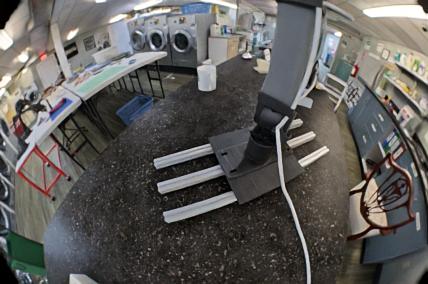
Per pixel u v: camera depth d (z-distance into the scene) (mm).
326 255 177
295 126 434
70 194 242
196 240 225
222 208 271
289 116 194
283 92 186
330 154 365
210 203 262
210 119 454
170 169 329
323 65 5441
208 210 261
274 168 306
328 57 5292
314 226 230
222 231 239
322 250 188
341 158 353
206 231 238
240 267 189
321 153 342
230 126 433
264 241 222
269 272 177
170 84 2624
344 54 3296
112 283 127
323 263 166
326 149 354
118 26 2611
